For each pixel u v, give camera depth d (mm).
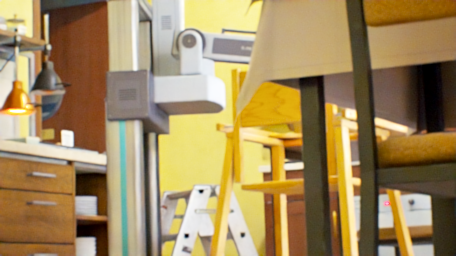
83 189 5787
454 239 1849
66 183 5156
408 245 3488
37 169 4966
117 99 3959
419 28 1610
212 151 7075
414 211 5997
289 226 6294
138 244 3914
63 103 7298
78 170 5652
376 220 1519
